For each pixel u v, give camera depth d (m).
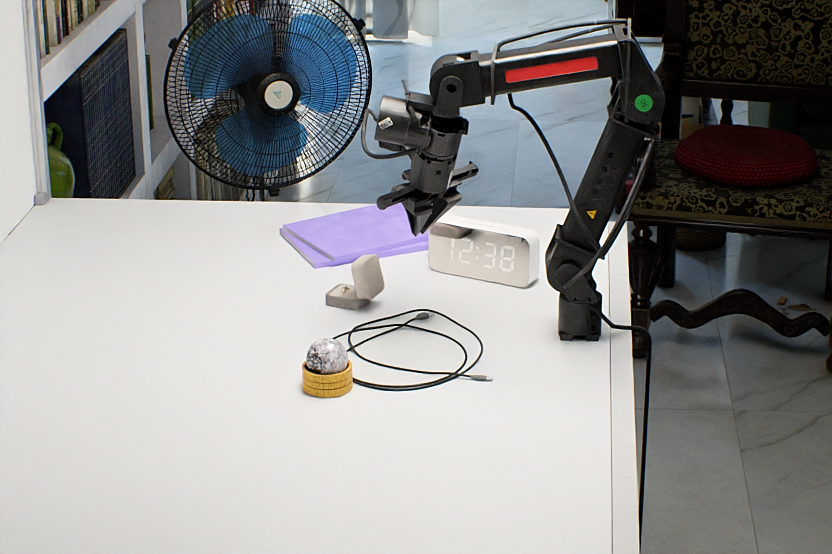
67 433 2.135
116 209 2.903
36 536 1.899
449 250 2.602
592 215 2.314
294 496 1.987
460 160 6.006
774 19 4.557
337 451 2.091
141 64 3.971
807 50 4.561
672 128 4.712
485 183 5.777
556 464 2.054
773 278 4.978
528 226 2.807
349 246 2.679
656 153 4.574
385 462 2.064
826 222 4.203
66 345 2.384
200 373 2.298
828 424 4.108
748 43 4.593
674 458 3.964
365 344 2.382
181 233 2.792
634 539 1.894
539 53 2.236
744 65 4.611
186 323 2.454
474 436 2.124
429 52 7.384
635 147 2.276
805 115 5.387
